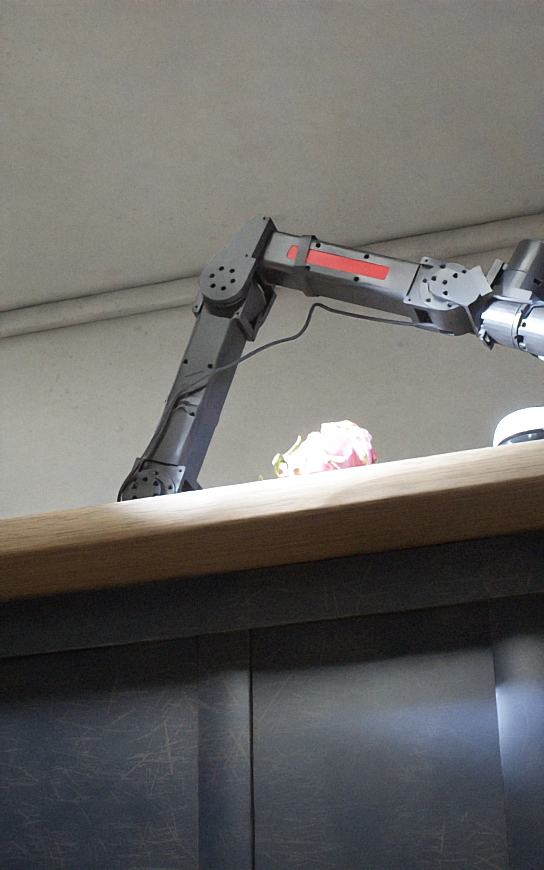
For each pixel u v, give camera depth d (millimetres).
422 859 1388
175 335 4226
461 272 1812
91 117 3675
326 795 1442
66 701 1567
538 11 3374
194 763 1496
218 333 1882
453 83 3578
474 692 1445
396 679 1473
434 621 1488
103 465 4108
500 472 1418
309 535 1501
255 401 4056
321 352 4062
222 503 1490
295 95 3612
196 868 1447
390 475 1450
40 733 1560
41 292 4315
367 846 1409
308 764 1461
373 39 3450
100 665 1574
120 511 1520
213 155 3801
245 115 3672
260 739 1487
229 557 1545
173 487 1797
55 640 1595
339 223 4046
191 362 1872
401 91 3601
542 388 3823
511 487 1415
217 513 1487
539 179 3889
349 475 1463
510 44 3465
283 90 3597
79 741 1543
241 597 1554
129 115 3670
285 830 1439
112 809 1500
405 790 1422
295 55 3494
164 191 3924
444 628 1482
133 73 3543
